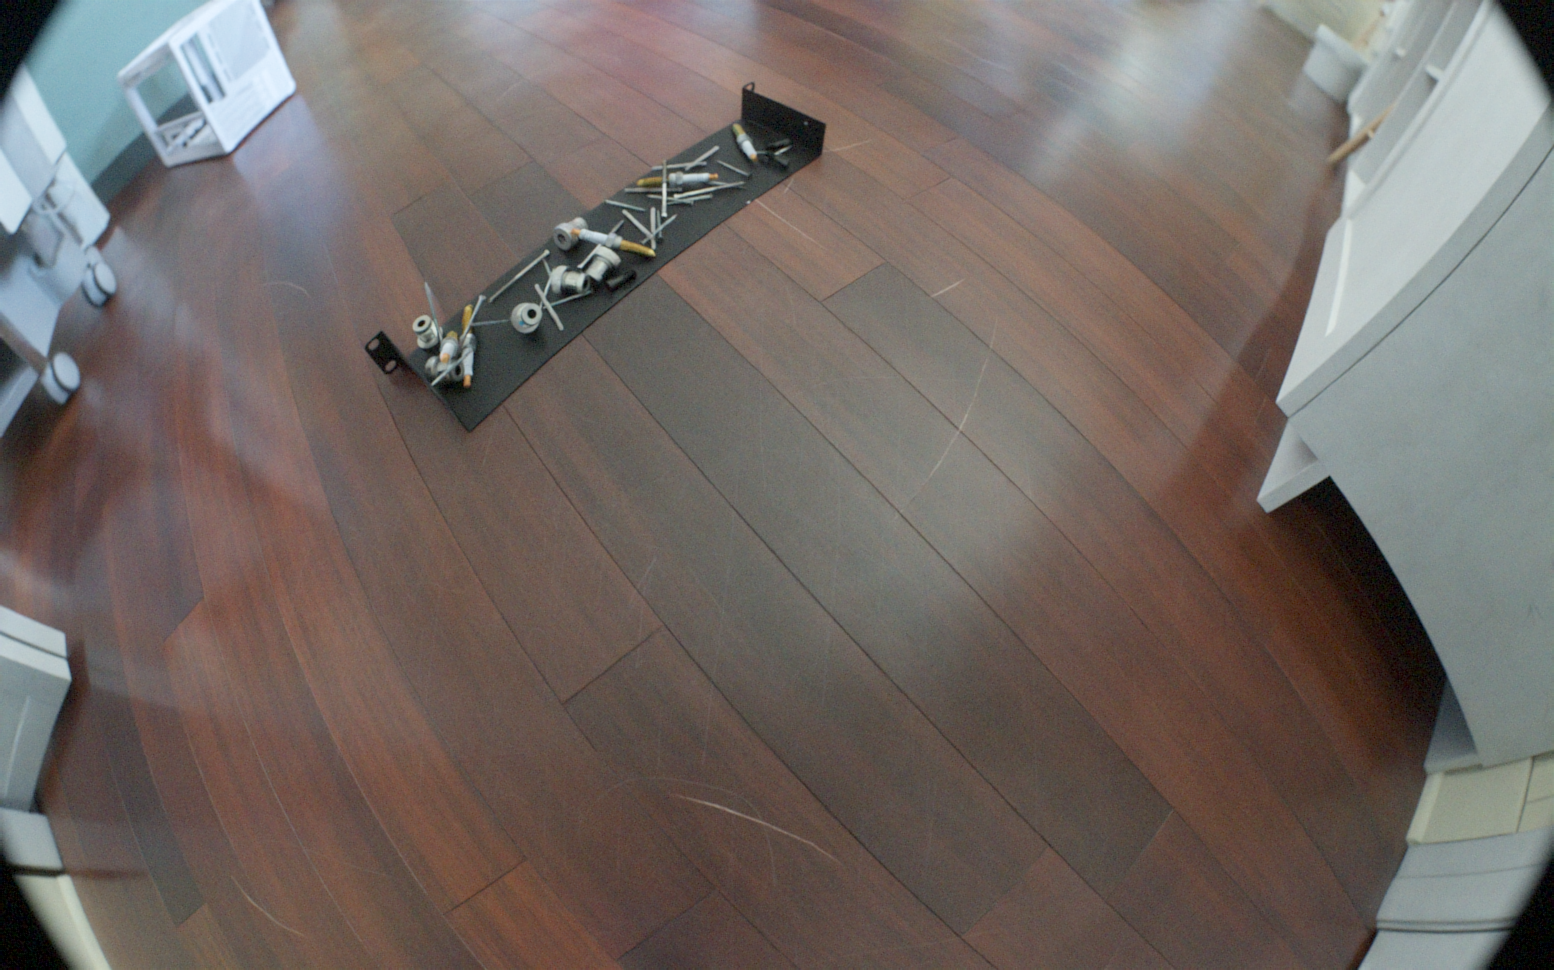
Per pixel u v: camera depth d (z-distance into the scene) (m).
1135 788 0.315
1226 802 0.306
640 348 0.437
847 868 0.295
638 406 0.415
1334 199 0.736
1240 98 0.871
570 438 0.402
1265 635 0.362
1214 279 0.535
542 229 0.491
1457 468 0.214
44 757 0.196
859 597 0.367
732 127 0.554
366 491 0.374
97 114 0.429
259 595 0.331
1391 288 0.226
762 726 0.330
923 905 0.285
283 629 0.324
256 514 0.358
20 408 0.372
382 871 0.264
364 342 0.431
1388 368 0.246
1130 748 0.327
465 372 0.408
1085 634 0.361
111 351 0.424
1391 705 0.328
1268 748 0.322
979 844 0.302
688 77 0.621
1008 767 0.323
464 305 0.450
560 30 0.699
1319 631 0.363
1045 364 0.454
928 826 0.307
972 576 0.376
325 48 0.775
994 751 0.328
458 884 0.269
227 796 0.260
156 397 0.397
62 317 0.457
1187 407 0.450
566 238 0.460
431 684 0.323
